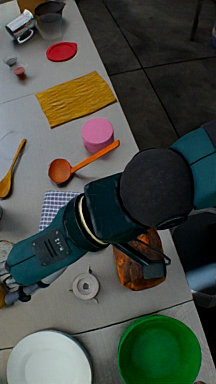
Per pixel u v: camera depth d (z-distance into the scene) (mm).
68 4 1194
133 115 1913
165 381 468
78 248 273
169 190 203
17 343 554
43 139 837
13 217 734
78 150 811
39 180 777
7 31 1073
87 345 588
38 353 557
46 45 1049
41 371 540
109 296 633
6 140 847
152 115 1904
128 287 581
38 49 1041
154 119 1888
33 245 275
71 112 870
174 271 647
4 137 853
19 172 793
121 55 2209
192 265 1211
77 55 1002
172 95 1977
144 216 219
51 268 279
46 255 272
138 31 2357
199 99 1948
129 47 2253
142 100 1970
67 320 615
